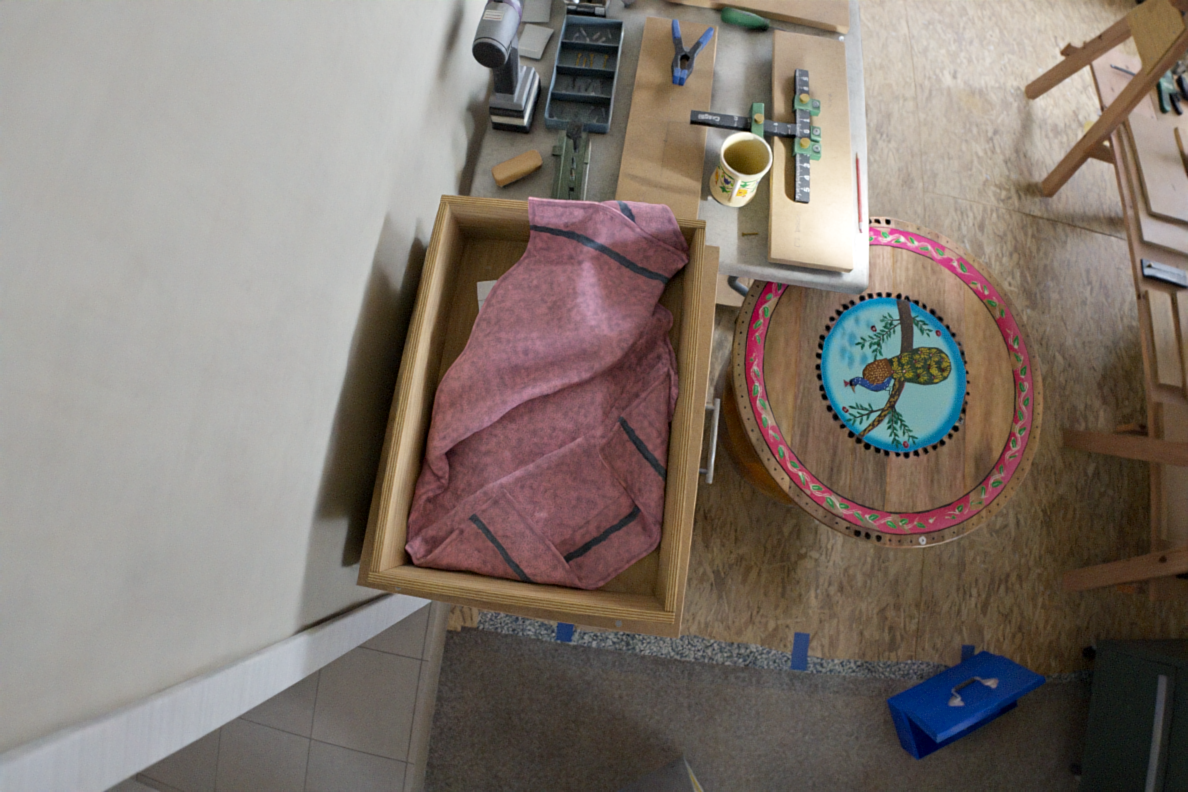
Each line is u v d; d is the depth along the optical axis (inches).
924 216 70.61
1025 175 72.50
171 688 15.16
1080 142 64.15
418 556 26.69
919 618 59.21
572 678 57.88
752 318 39.78
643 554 27.20
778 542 61.22
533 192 38.51
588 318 26.63
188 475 15.97
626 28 41.97
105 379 12.37
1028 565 60.38
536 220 27.96
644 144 38.60
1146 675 45.59
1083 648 57.47
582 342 26.57
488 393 26.83
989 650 58.21
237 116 15.73
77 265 11.04
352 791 54.64
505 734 56.45
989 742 55.73
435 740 56.18
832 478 37.62
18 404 9.85
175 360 14.90
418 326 25.98
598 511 26.79
